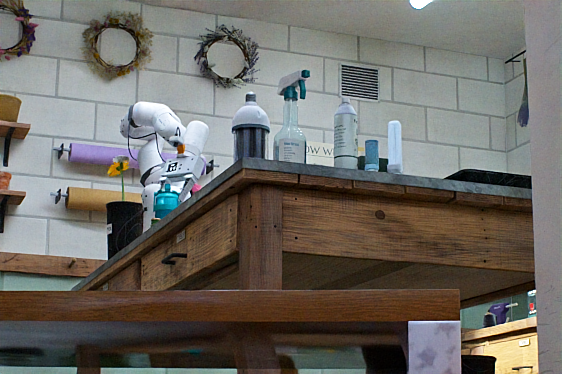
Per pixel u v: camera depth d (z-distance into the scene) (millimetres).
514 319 6209
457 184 2666
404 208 2652
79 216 5516
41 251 5417
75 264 5434
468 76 6465
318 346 1576
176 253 2903
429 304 1313
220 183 2625
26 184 5458
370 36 6274
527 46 1466
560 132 1378
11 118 5321
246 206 2538
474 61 6502
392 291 1321
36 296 1362
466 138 6374
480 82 6485
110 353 1709
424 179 2638
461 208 2705
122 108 5708
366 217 2613
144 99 5757
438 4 5829
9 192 5213
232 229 2587
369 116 6187
